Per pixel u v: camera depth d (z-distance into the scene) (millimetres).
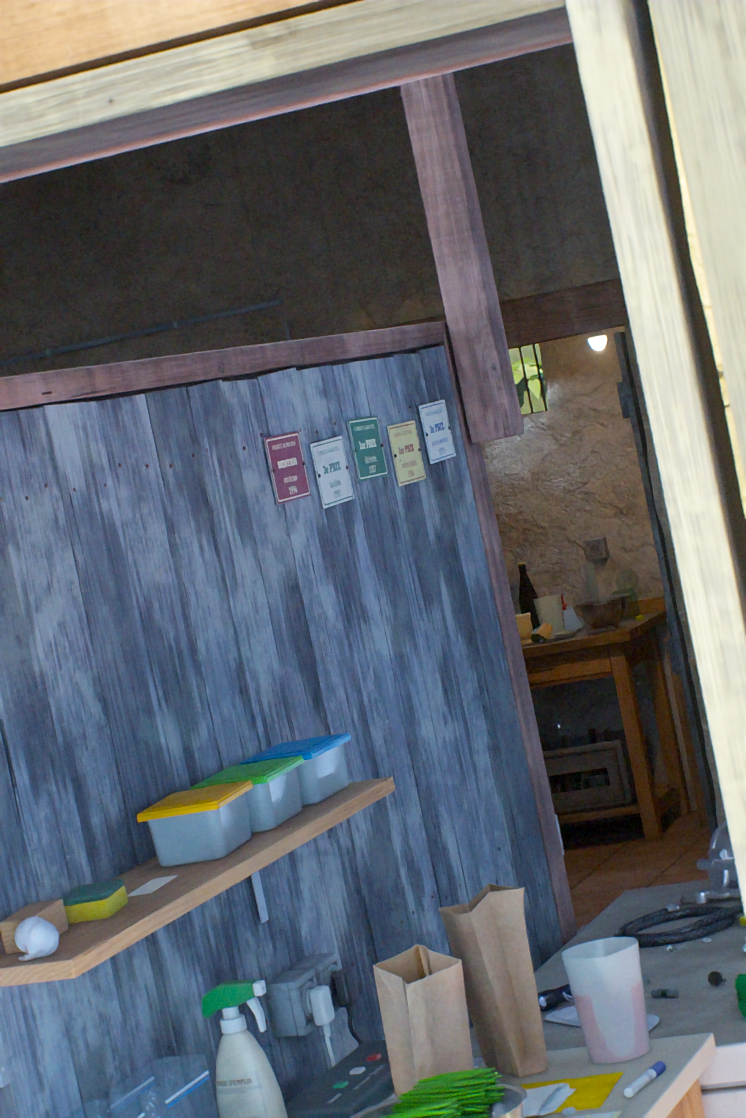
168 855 3720
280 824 3909
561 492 11640
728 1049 4197
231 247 8605
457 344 5380
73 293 8800
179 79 1206
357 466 4830
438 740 4984
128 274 8727
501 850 5202
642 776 11063
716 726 1160
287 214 8527
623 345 8314
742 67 1019
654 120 1155
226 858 3705
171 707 3995
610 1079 3965
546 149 8234
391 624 4865
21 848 3517
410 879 4747
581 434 11587
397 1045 3713
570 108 8191
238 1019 3813
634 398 8301
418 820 4829
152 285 8709
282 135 8504
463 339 5374
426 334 5281
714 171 1032
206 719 4098
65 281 8806
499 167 8288
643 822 11084
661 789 11436
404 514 5017
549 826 5470
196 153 8604
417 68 1261
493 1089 3545
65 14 1221
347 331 8510
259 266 8584
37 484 3727
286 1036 4126
